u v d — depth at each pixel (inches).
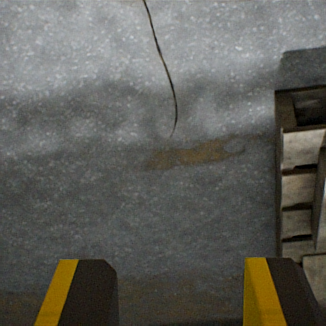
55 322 3.32
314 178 65.81
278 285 3.65
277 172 70.13
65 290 3.65
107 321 3.48
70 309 3.44
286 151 62.13
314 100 63.71
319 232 67.47
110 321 3.63
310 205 70.80
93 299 3.54
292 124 60.49
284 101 62.29
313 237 71.07
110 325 3.63
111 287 3.82
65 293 3.61
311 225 71.72
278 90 63.23
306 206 70.80
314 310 3.42
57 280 3.77
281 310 3.39
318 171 63.70
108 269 3.97
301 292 3.57
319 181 63.66
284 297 3.52
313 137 60.55
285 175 65.42
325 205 63.39
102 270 3.90
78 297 3.57
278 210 74.59
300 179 65.89
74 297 3.57
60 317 3.37
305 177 65.63
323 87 62.63
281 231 74.81
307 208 70.63
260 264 3.91
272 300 3.49
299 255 78.54
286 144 61.27
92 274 3.83
